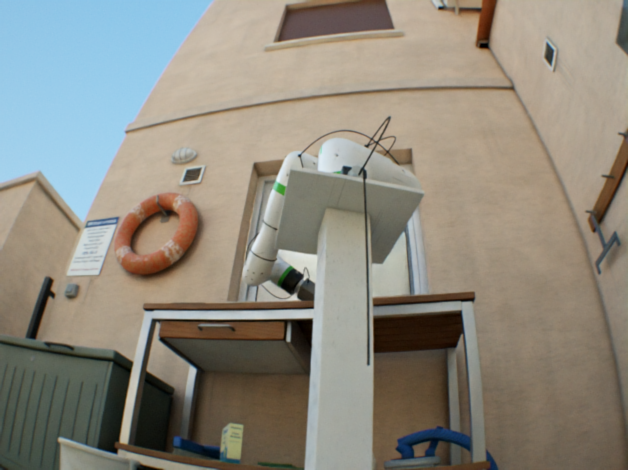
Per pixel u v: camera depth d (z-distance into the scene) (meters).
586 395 1.337
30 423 1.200
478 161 2.197
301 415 1.585
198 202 2.421
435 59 2.911
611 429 1.208
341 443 0.617
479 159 2.205
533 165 2.107
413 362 1.627
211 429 1.606
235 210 2.318
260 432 1.568
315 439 0.618
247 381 1.714
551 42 1.728
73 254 2.407
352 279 0.802
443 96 2.603
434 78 2.708
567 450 1.230
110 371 1.293
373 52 3.107
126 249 2.167
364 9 3.923
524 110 2.398
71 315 2.111
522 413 1.384
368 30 3.567
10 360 1.395
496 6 2.462
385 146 2.396
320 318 0.760
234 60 3.474
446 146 2.310
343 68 3.018
